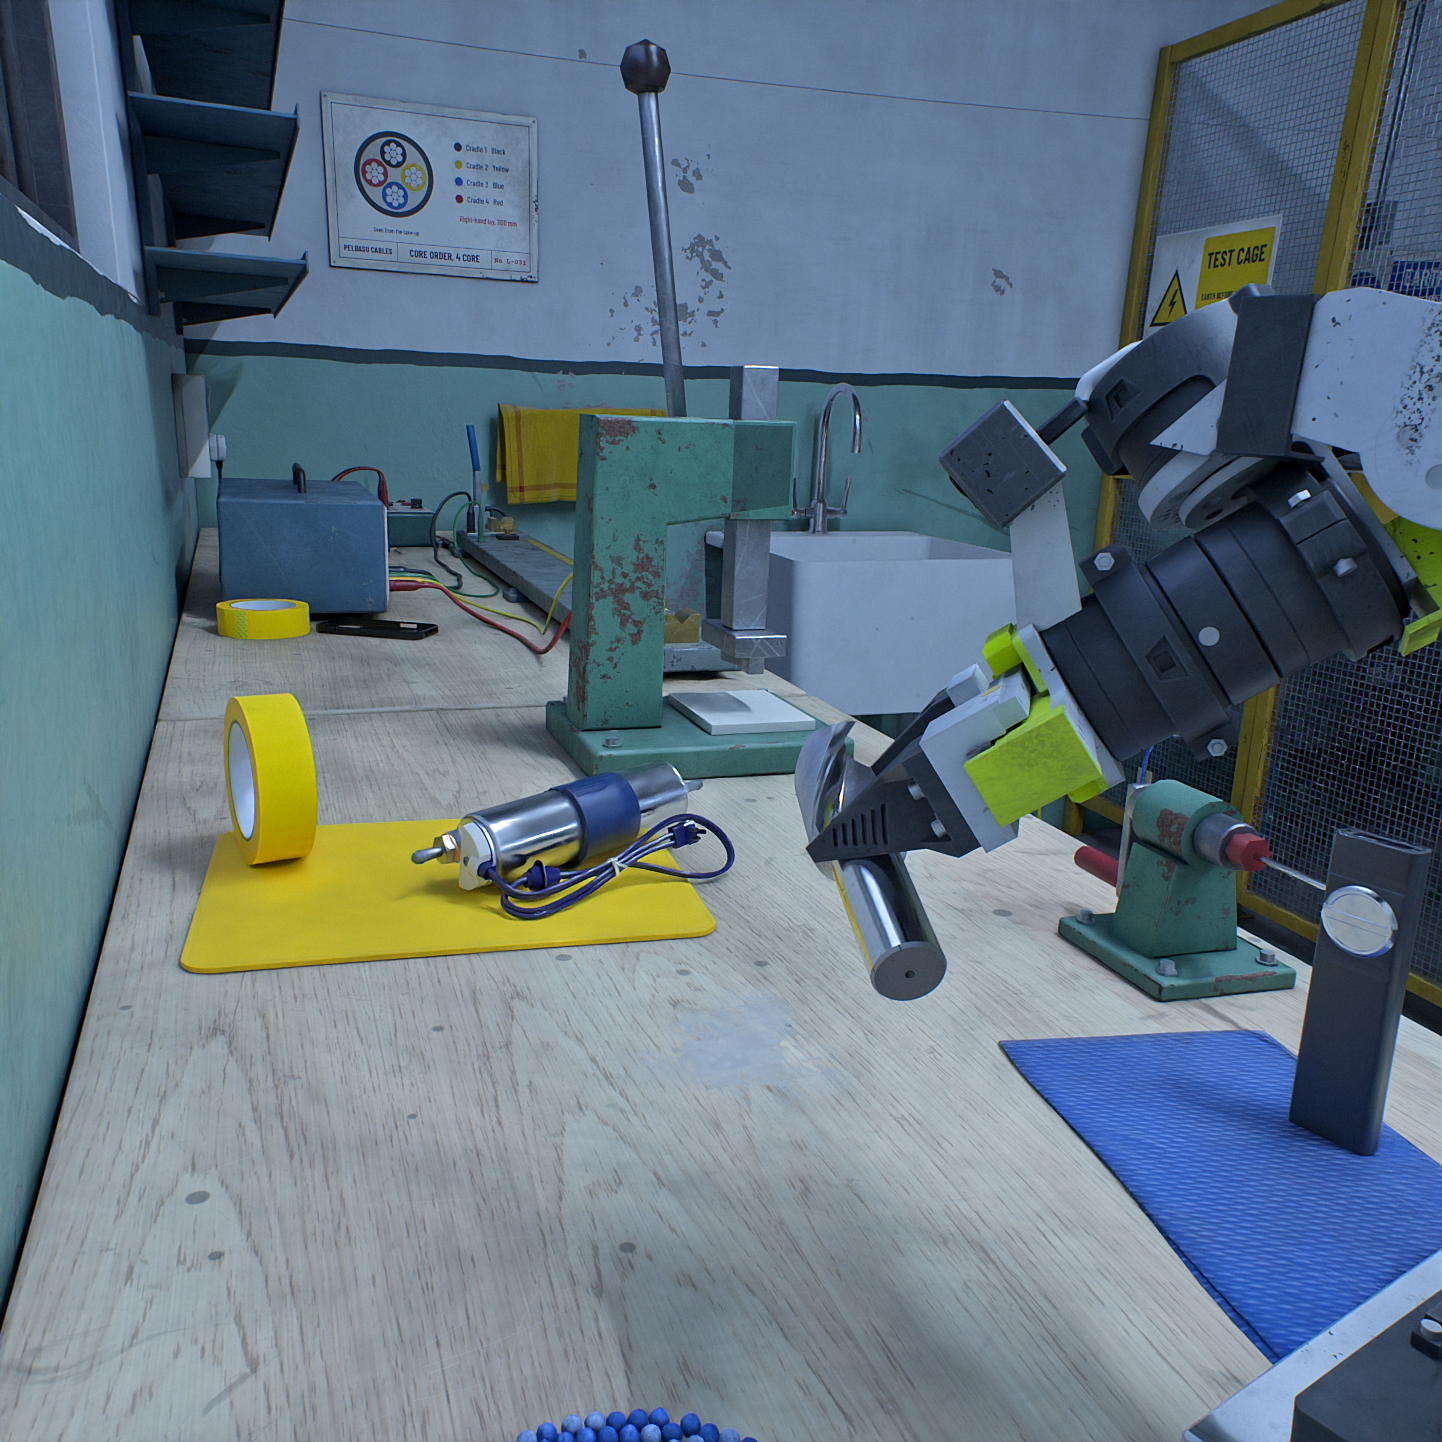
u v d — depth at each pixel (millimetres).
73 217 1224
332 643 1686
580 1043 674
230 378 2870
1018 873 944
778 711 1230
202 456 2185
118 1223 527
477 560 2557
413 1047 665
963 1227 539
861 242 3235
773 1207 546
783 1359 463
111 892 876
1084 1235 539
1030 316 3424
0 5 1068
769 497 1170
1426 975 2983
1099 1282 512
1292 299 399
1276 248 3001
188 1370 453
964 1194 561
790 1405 444
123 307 1279
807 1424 436
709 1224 533
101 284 1076
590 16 2923
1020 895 901
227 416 2886
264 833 854
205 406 2170
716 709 1229
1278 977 770
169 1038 670
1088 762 381
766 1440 429
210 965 743
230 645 1648
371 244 2883
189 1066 643
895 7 3126
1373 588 411
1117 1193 568
